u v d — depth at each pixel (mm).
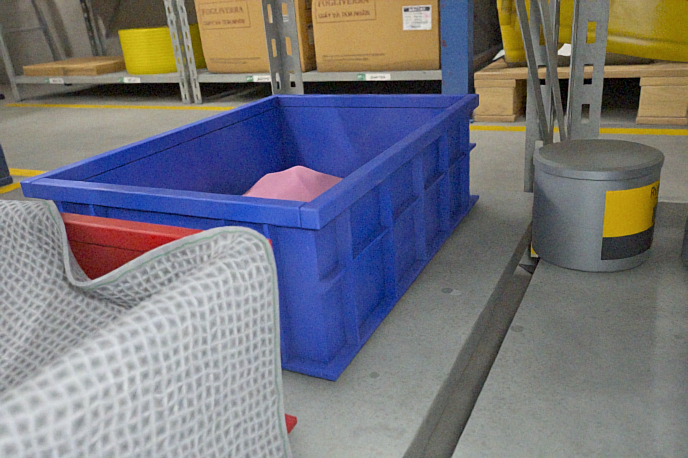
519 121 1767
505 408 428
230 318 323
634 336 497
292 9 906
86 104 2809
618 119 1686
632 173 562
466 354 519
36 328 430
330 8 2145
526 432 404
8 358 416
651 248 646
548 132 750
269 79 2349
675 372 450
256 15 2295
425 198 646
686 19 701
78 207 538
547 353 485
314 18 2186
